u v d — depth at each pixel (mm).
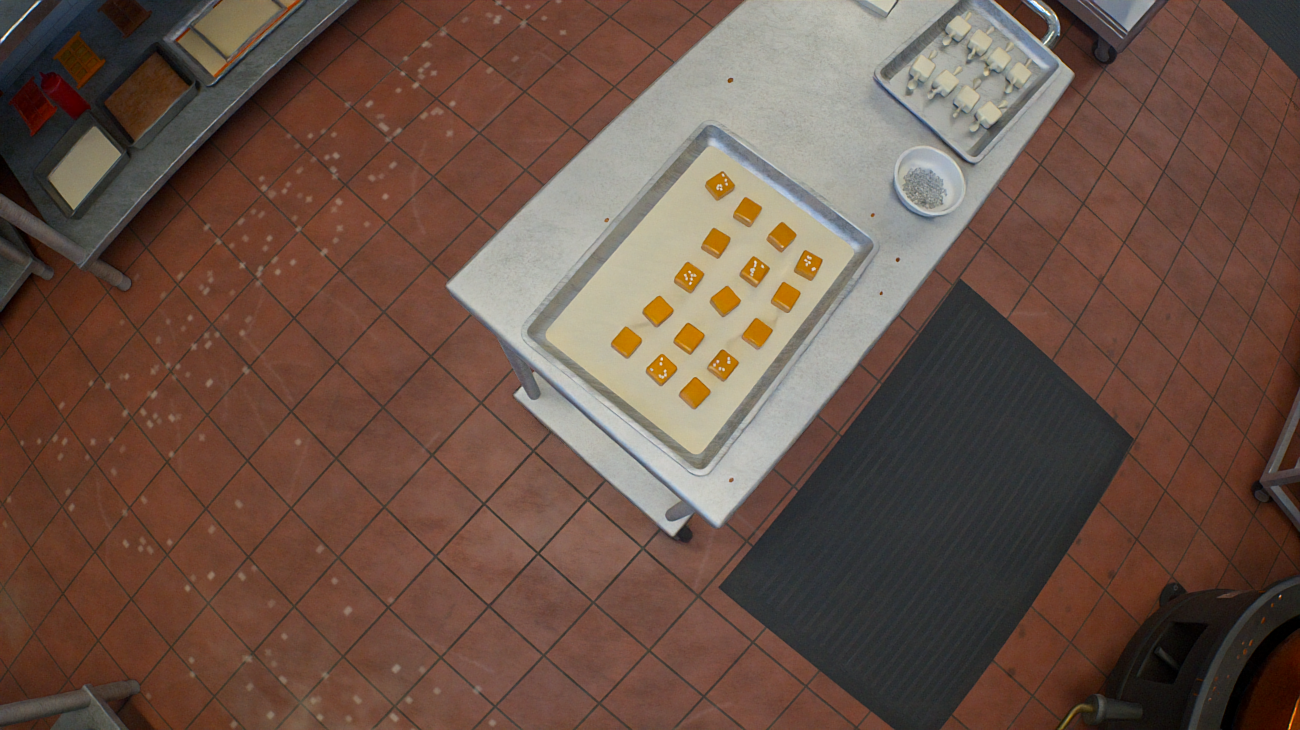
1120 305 1813
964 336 1783
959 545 1678
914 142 949
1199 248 1855
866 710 1605
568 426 1533
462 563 1668
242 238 1823
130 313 1780
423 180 1857
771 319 892
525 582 1662
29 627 1601
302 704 1592
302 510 1686
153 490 1688
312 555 1665
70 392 1735
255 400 1738
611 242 903
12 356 1752
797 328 890
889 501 1699
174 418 1726
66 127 1657
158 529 1668
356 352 1765
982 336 1782
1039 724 1590
